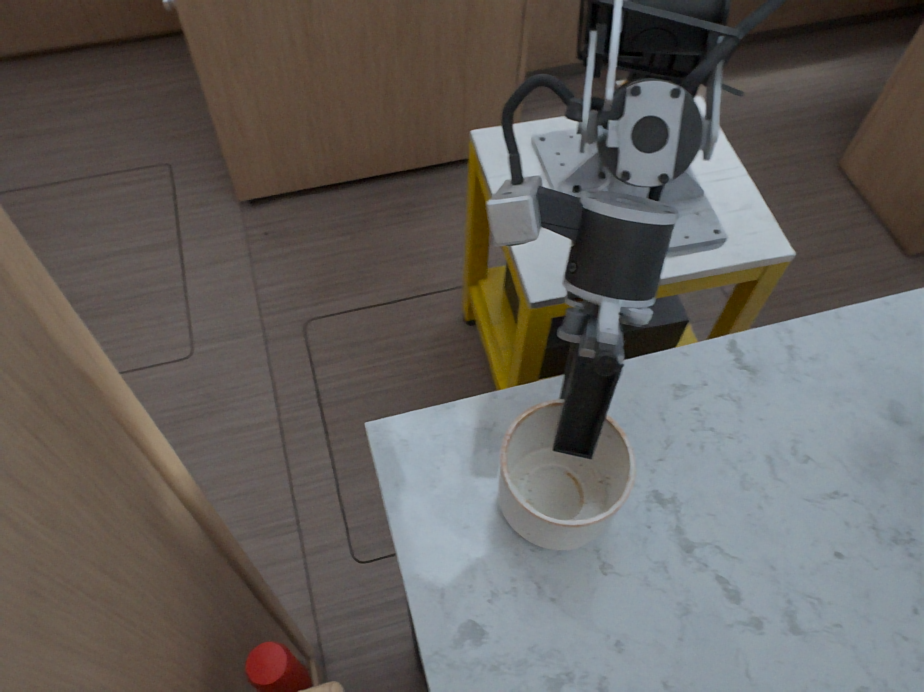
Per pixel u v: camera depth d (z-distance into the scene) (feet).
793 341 1.926
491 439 1.764
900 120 5.100
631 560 1.620
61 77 6.126
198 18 4.149
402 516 1.661
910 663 1.521
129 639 1.267
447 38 4.697
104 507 1.293
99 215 5.360
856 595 1.590
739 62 6.404
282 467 4.378
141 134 5.799
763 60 6.424
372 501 4.280
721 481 1.720
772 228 3.374
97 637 1.133
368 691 3.758
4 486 0.948
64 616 1.035
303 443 4.461
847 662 1.519
